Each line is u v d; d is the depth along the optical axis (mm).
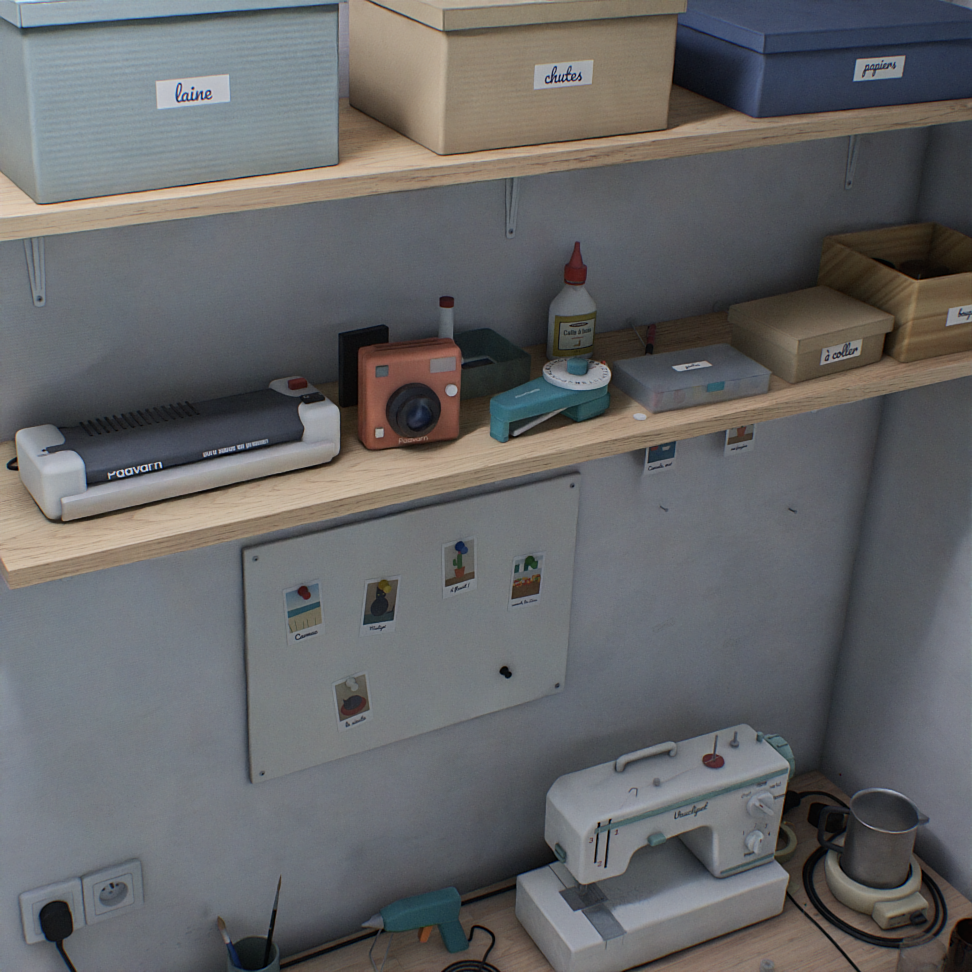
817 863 2482
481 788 2332
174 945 2165
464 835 2357
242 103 1425
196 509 1599
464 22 1492
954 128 2167
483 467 1709
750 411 1873
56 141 1347
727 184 2070
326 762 2158
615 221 2005
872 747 2586
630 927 2219
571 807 2168
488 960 2270
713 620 2426
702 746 2287
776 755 2277
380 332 1814
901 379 1980
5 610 1814
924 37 1773
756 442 2304
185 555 1902
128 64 1353
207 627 1964
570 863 2185
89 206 1368
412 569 2074
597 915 2246
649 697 2429
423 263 1891
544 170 1583
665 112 1656
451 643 2164
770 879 2319
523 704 2299
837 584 2537
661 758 2257
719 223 2091
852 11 1810
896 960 2299
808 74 1729
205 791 2075
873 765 2593
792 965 2283
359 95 1682
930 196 2231
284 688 2053
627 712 2419
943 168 2199
